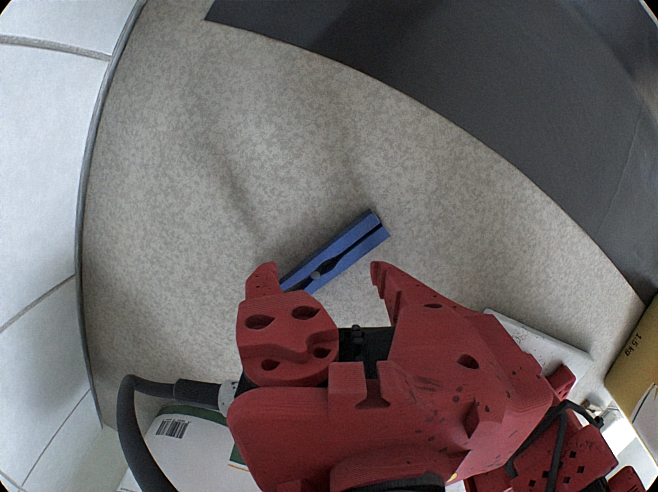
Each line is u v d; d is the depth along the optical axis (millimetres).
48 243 116
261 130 123
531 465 87
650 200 118
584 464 61
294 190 133
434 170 127
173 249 146
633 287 145
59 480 125
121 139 124
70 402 164
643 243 131
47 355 129
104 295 161
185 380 68
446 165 126
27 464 83
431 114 117
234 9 100
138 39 103
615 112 101
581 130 110
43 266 115
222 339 166
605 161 114
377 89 115
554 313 154
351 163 127
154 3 96
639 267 138
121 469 337
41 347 122
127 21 96
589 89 100
